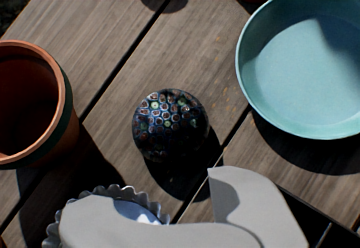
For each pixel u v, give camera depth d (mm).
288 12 462
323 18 461
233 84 459
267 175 431
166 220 421
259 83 451
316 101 439
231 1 484
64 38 497
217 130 448
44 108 470
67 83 390
